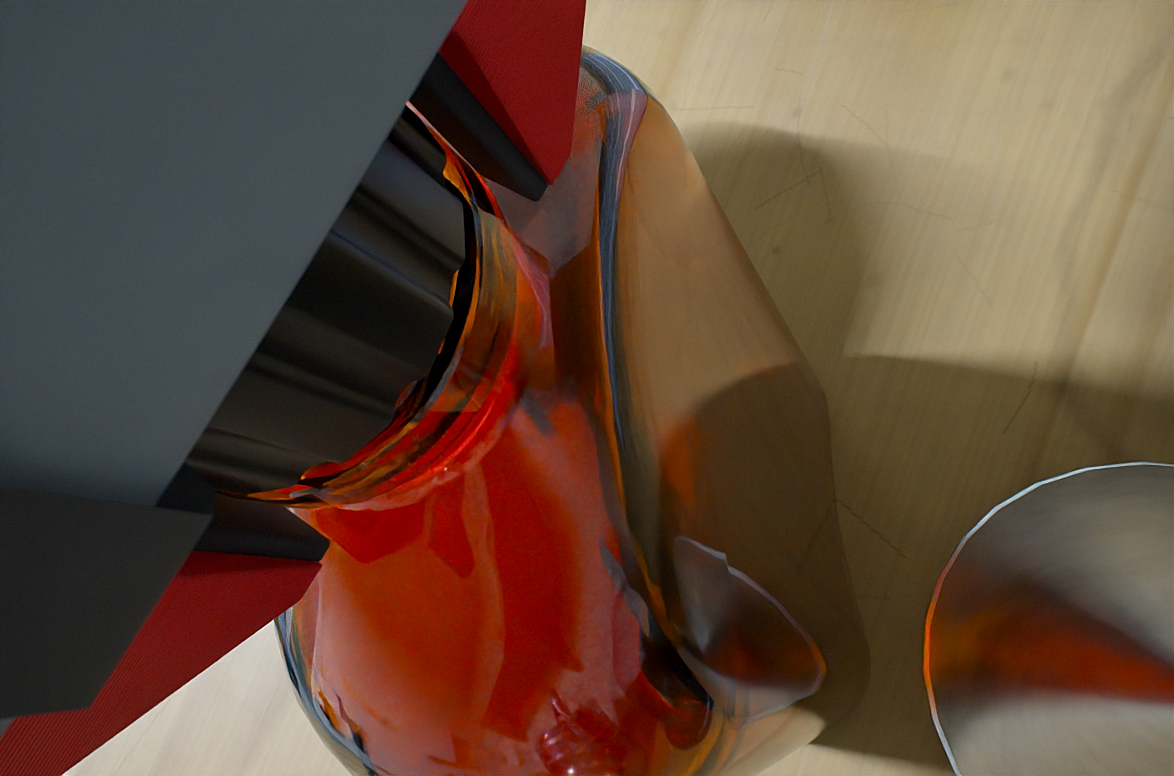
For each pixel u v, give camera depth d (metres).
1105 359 0.232
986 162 0.253
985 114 0.256
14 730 0.055
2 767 0.056
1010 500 0.229
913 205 0.257
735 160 0.279
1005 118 0.254
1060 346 0.236
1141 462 0.222
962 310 0.246
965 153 0.256
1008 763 0.199
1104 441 0.227
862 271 0.257
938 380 0.243
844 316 0.256
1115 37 0.250
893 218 0.258
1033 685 0.189
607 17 0.307
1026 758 0.194
